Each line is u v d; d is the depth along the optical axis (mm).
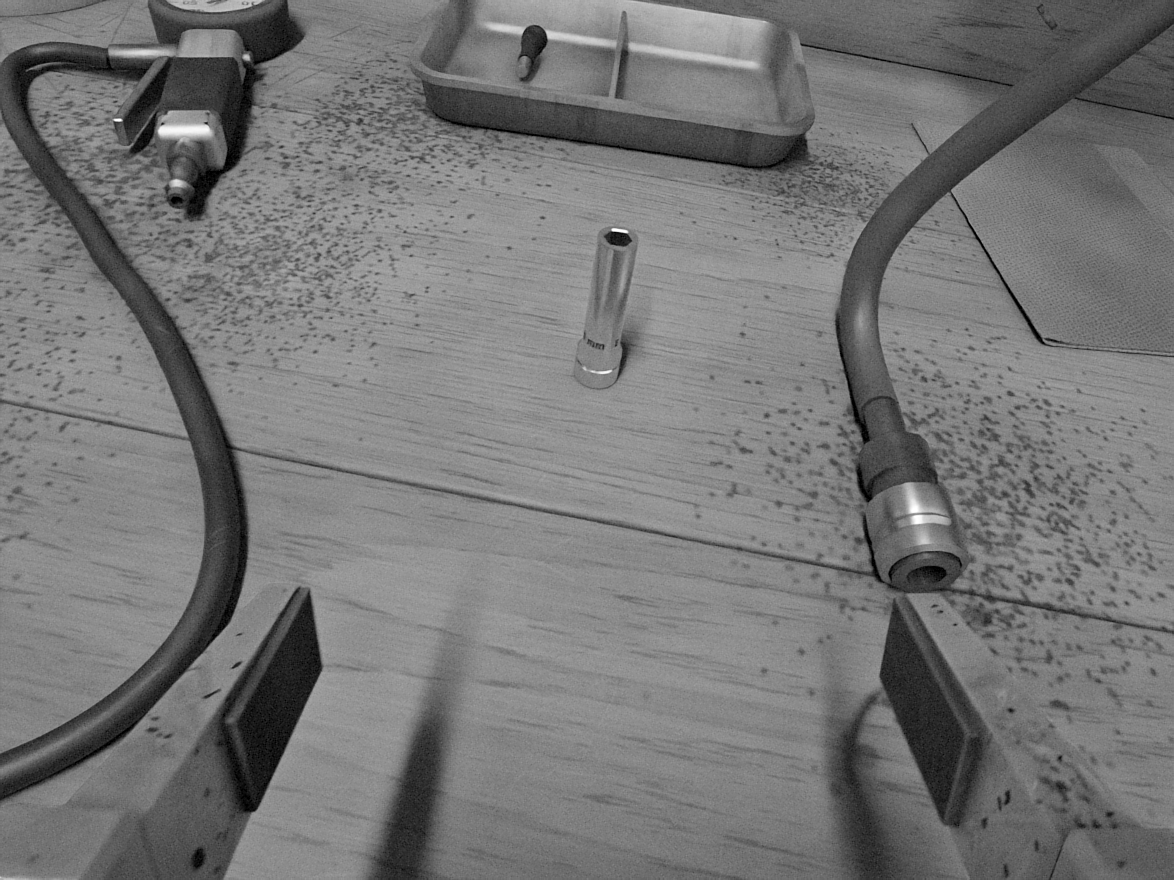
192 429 268
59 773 202
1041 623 264
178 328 310
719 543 274
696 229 391
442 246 361
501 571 256
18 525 247
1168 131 530
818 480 294
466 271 351
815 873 207
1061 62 251
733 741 228
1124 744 239
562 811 210
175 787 99
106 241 325
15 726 208
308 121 418
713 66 509
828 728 233
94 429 275
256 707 118
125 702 207
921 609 134
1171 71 522
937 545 249
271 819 201
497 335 327
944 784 116
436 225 371
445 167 403
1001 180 453
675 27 500
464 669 233
